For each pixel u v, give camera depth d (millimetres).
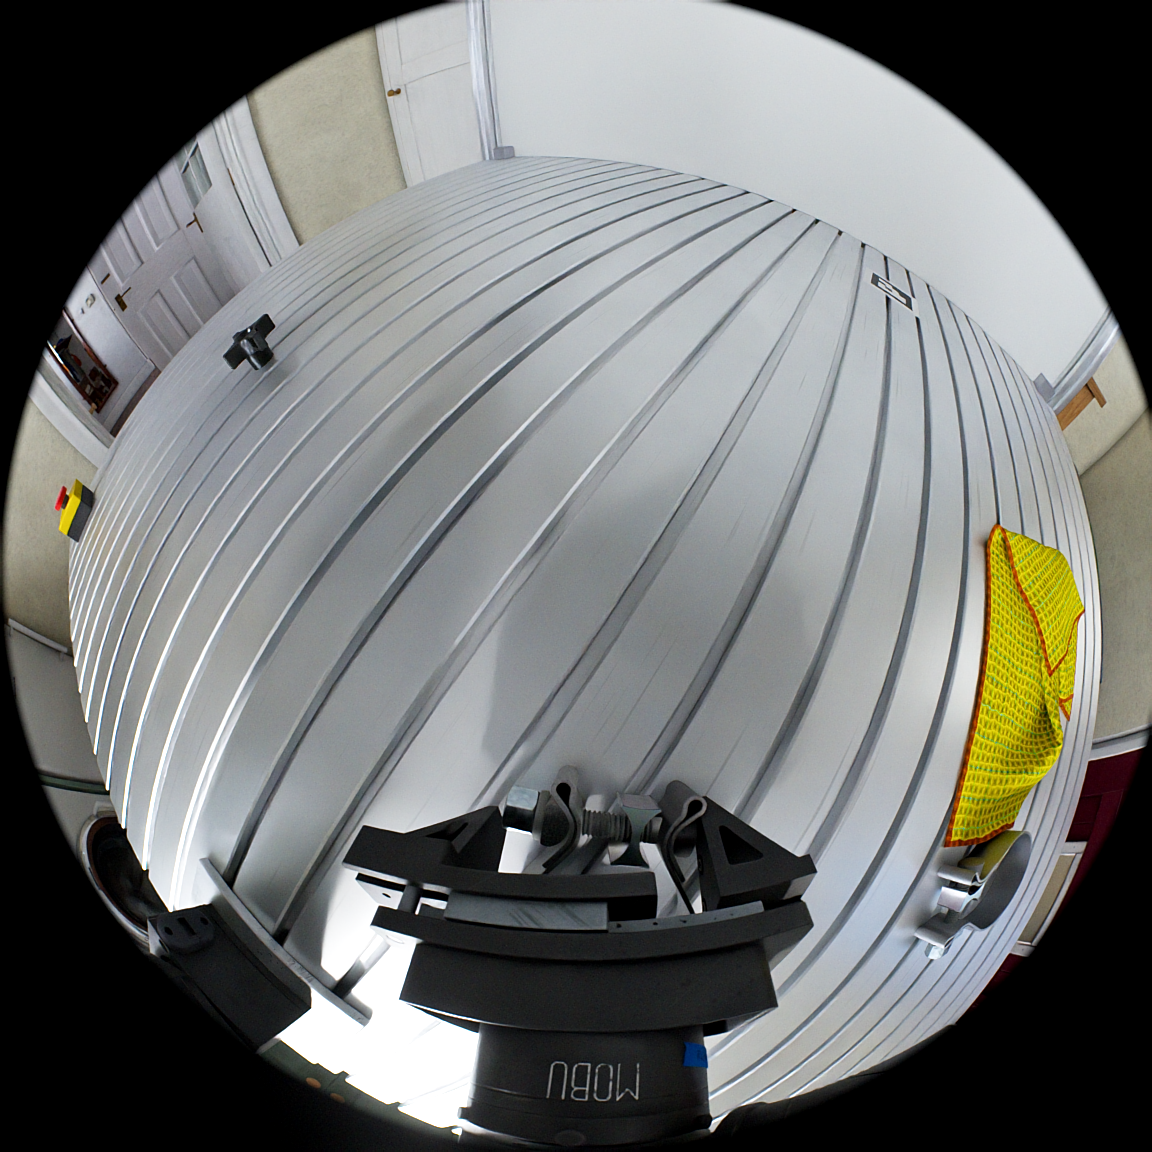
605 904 68
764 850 93
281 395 232
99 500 219
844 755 144
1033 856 83
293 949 96
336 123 376
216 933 69
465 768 146
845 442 208
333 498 193
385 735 150
